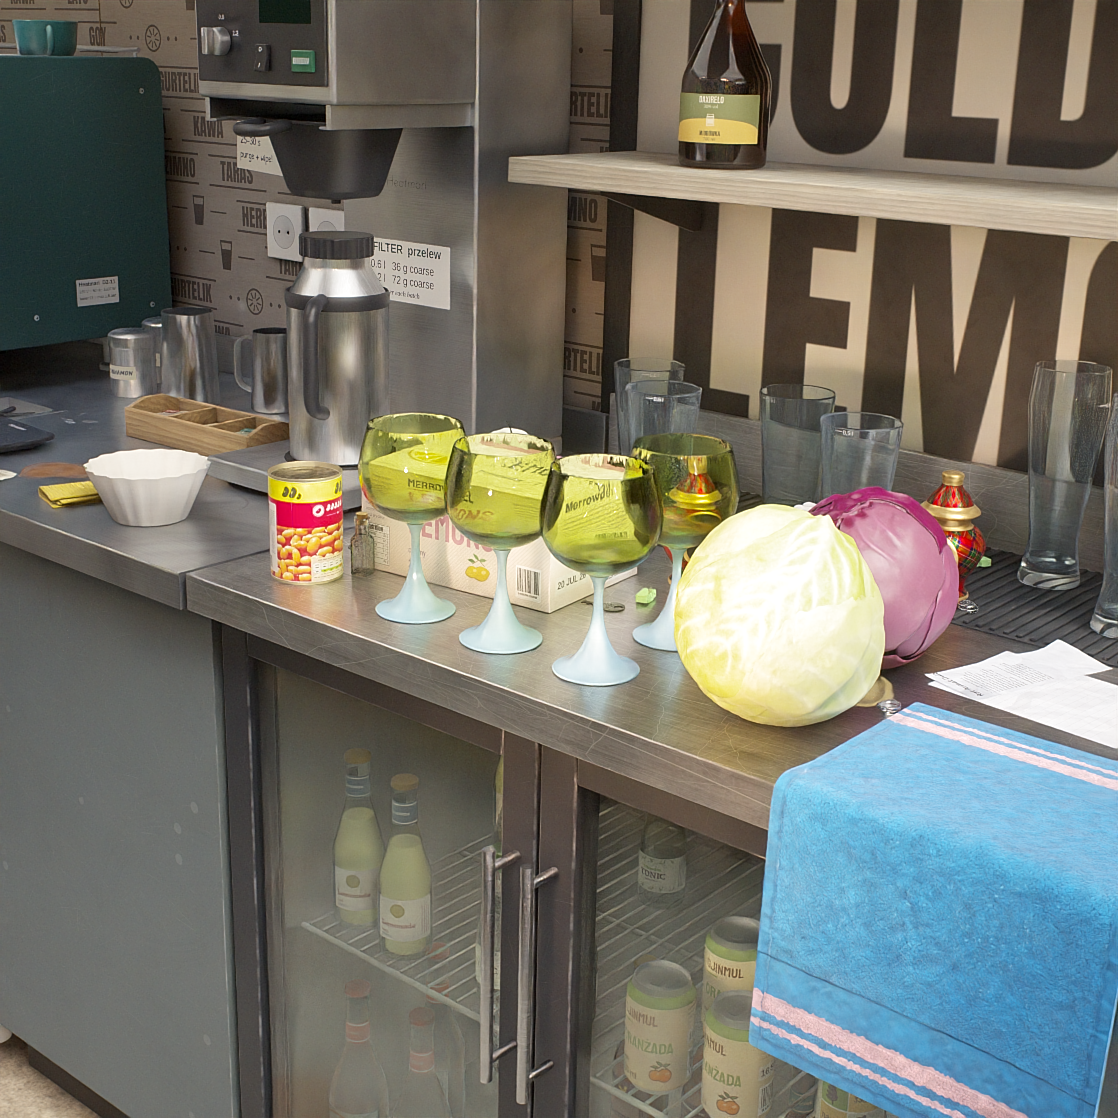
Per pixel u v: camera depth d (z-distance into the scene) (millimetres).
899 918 1164
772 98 1899
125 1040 2033
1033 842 1131
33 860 2090
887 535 1389
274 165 2495
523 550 1576
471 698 1424
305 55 1734
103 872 1980
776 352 1970
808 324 1932
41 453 2126
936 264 1807
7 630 2007
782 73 1883
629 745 1312
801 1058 1248
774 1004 1256
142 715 1846
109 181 2516
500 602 1487
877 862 1167
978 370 1801
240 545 1764
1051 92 1681
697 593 1274
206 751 1777
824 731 1320
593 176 1792
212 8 1822
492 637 1482
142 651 1818
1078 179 1682
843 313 1898
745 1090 1492
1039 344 1748
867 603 1261
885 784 1217
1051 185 1657
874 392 1893
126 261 2570
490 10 1876
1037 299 1739
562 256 2064
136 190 2556
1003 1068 1132
